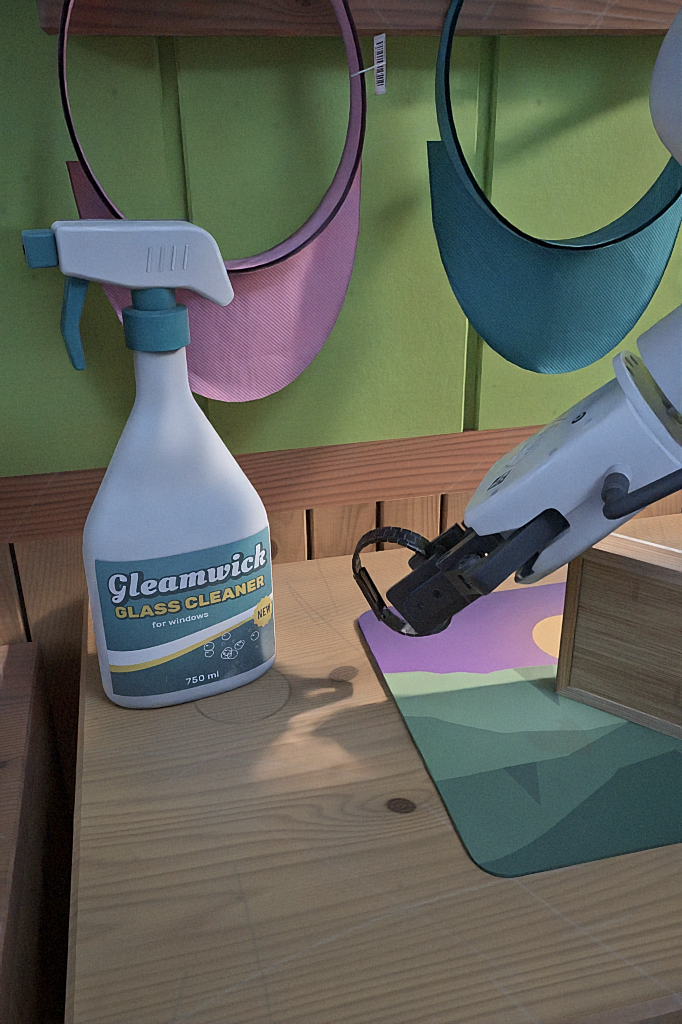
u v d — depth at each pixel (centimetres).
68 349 43.7
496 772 46.2
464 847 42.0
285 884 40.2
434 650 56.4
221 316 54.4
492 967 36.3
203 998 35.2
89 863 41.4
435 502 69.5
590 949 37.0
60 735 70.0
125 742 49.1
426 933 37.7
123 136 53.8
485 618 59.8
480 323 59.0
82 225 41.5
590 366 67.8
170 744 48.9
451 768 46.5
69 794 72.5
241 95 54.5
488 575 41.6
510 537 42.4
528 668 54.5
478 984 35.6
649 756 47.2
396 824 43.4
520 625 58.9
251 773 46.7
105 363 59.1
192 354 55.2
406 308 62.5
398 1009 34.6
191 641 50.3
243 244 58.1
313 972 36.1
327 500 67.2
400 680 53.6
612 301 58.9
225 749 48.5
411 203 59.6
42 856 56.7
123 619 48.6
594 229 63.4
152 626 49.1
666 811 43.6
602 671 49.8
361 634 58.7
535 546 41.7
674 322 39.6
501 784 45.4
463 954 36.8
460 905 39.0
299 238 53.8
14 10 50.0
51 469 61.1
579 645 50.1
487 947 37.1
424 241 60.9
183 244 43.4
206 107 54.3
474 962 36.5
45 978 53.1
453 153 54.0
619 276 58.2
